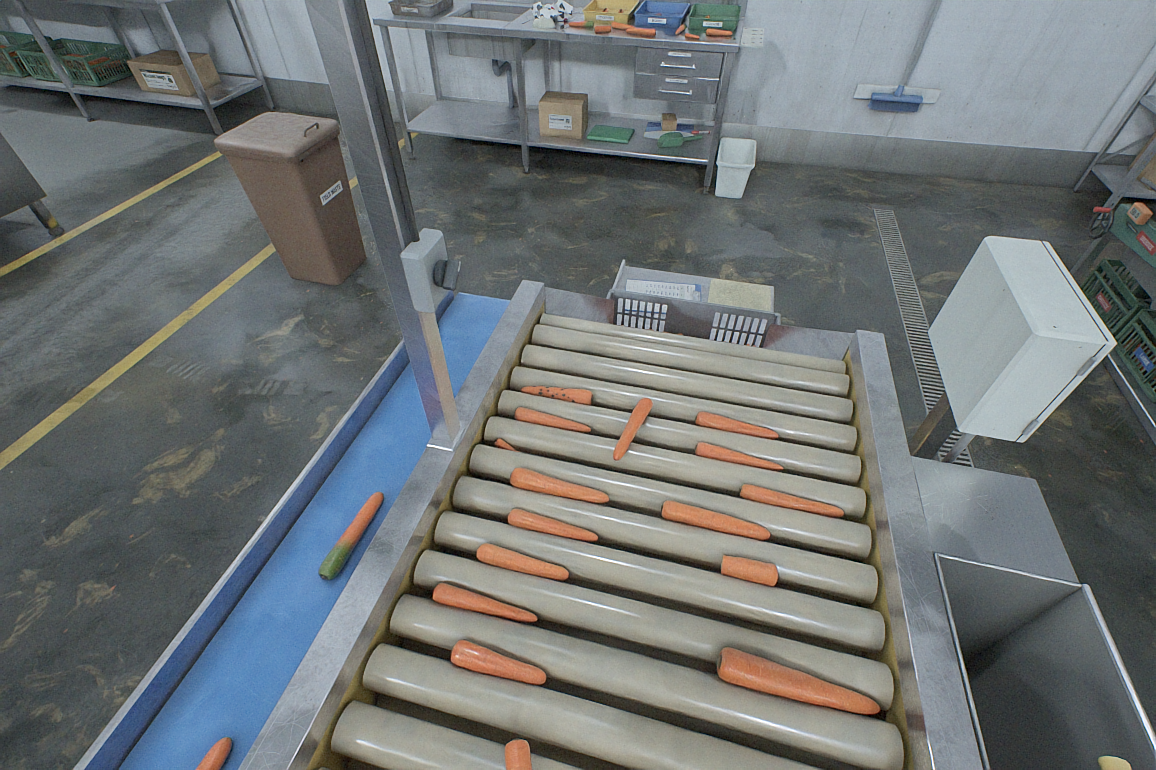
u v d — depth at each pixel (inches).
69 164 155.68
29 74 178.23
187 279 117.08
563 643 30.49
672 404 43.58
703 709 28.58
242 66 182.69
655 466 39.54
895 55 138.08
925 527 33.43
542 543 34.73
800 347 55.91
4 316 107.60
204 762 26.35
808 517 36.24
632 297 77.46
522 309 48.63
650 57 127.28
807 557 34.22
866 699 28.66
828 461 39.60
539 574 33.69
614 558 34.03
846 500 37.38
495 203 142.70
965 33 132.22
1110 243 129.14
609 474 38.59
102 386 94.42
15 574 70.78
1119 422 90.02
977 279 37.90
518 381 45.72
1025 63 133.46
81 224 132.62
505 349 44.80
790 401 44.04
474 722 30.94
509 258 124.09
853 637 31.34
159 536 74.47
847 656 30.36
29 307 109.68
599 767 29.65
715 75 126.56
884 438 38.35
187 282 116.30
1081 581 70.88
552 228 133.78
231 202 141.52
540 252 125.98
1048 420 90.21
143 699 27.74
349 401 92.26
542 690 29.11
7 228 130.78
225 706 28.80
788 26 139.18
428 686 29.00
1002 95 138.61
